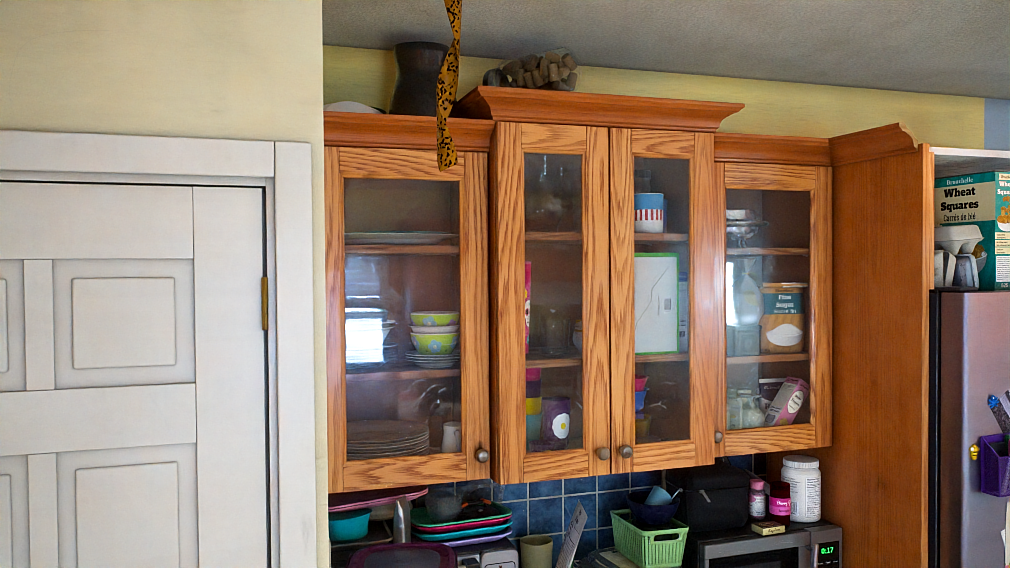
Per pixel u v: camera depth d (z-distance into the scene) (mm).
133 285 1314
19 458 1272
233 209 1358
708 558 2032
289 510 1379
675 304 2034
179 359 1344
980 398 1864
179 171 1314
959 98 2709
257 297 1373
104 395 1301
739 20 1862
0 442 1255
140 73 1307
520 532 2227
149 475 1327
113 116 1296
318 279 1403
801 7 1772
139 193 1312
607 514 2310
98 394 1298
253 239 1369
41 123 1263
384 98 2093
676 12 1800
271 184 1375
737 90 2432
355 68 2068
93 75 1285
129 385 1320
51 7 1265
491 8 1763
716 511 2134
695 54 2157
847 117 2563
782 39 2020
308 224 1381
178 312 1342
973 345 1854
